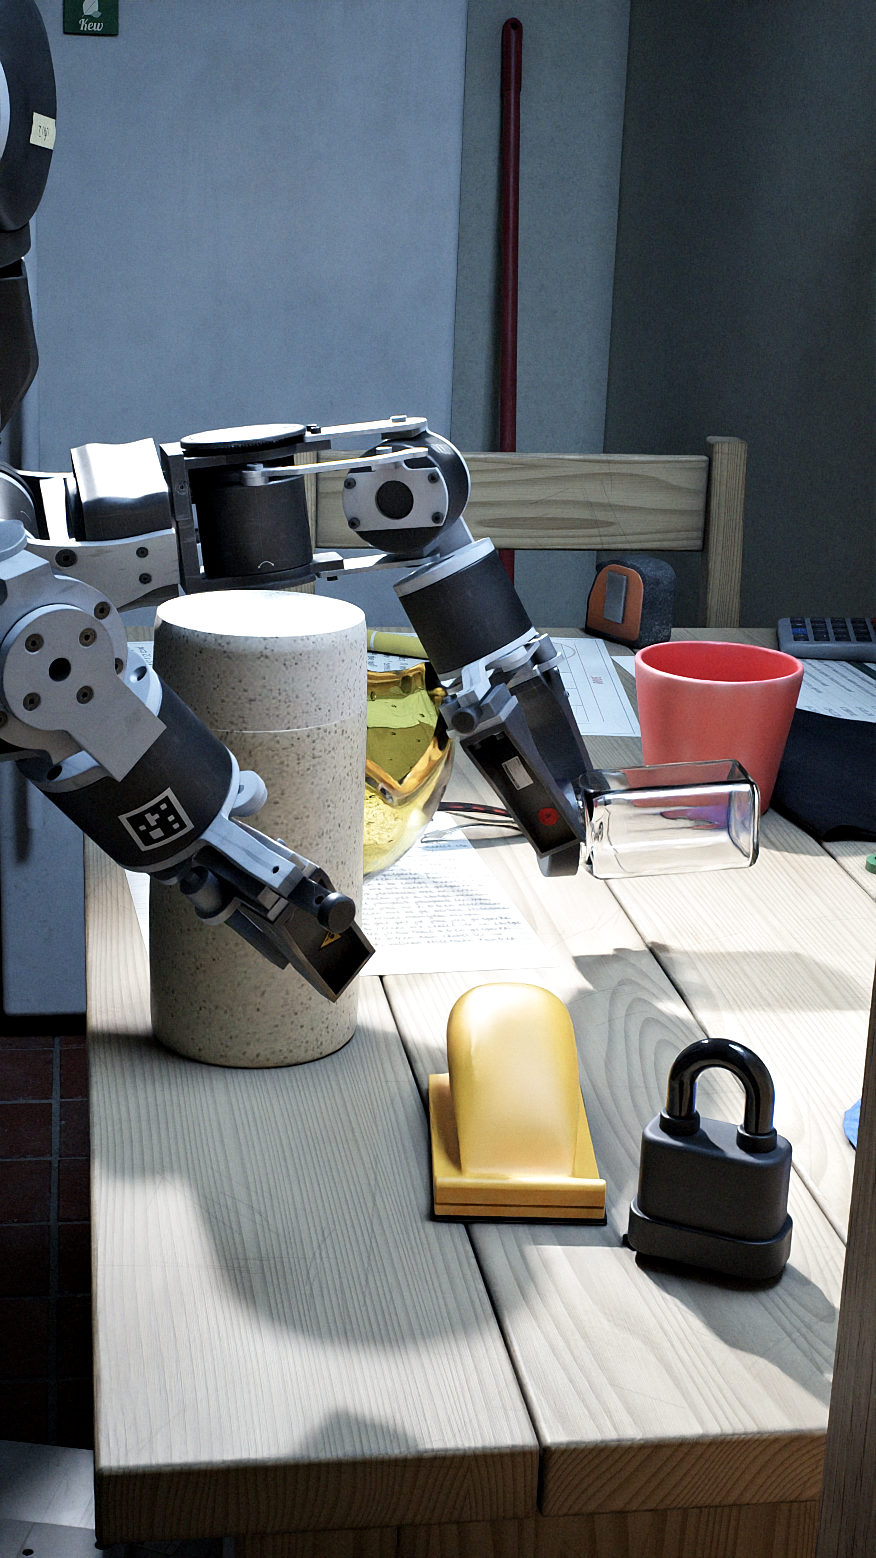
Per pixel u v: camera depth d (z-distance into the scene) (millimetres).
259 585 1133
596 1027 1111
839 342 2352
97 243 2604
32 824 2734
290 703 999
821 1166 975
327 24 2573
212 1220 908
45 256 2600
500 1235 905
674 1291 868
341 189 2629
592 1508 777
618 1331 839
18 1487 1197
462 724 1100
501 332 3236
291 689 998
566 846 1161
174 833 773
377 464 1109
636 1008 1136
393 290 2672
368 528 1150
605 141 3274
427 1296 857
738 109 2703
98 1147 965
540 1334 834
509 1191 911
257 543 1130
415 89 2609
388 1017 1112
